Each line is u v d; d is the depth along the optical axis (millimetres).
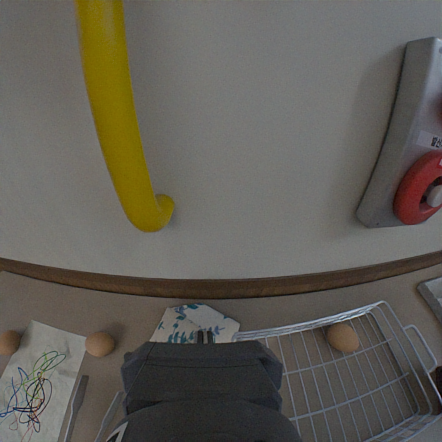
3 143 116
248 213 185
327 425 112
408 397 108
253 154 145
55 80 91
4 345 141
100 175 153
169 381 71
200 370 84
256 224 195
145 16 72
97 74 59
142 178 104
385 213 146
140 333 241
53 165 142
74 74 92
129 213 113
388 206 140
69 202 173
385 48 75
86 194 167
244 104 118
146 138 134
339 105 113
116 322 253
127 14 69
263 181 161
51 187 158
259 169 153
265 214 186
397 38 67
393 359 163
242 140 137
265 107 119
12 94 88
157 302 294
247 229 199
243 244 215
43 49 72
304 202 176
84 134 126
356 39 76
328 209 182
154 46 88
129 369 86
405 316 217
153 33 81
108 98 68
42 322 223
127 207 110
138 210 112
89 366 180
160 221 136
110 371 180
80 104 109
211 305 292
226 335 237
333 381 163
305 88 107
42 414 98
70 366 172
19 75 79
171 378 74
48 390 130
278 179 160
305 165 150
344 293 288
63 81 93
